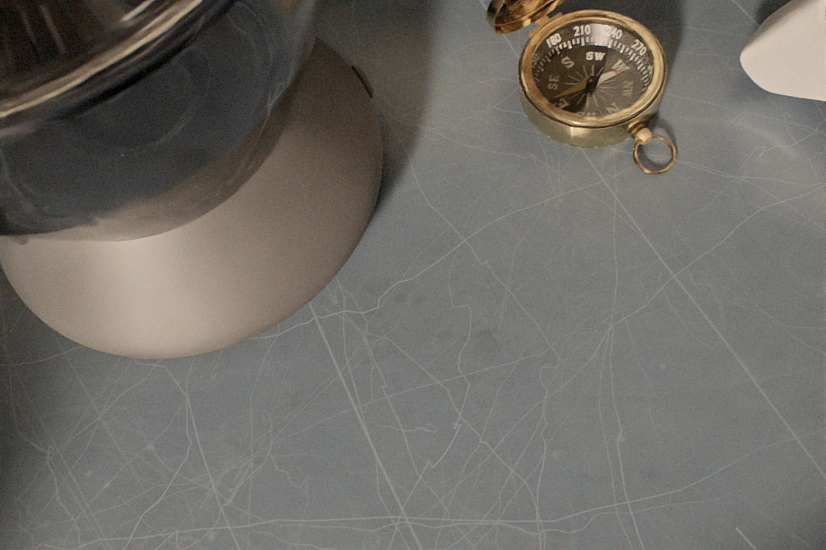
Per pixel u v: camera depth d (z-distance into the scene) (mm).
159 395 285
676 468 258
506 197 300
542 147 307
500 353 278
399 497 263
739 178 294
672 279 282
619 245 289
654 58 301
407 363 280
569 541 253
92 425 283
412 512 261
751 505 252
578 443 264
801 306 274
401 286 291
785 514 250
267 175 254
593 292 283
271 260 262
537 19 315
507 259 291
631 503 256
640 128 299
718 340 272
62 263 258
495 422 269
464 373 277
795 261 280
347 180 276
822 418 259
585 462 262
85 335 272
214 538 264
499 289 287
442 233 297
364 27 337
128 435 280
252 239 257
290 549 261
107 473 276
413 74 325
